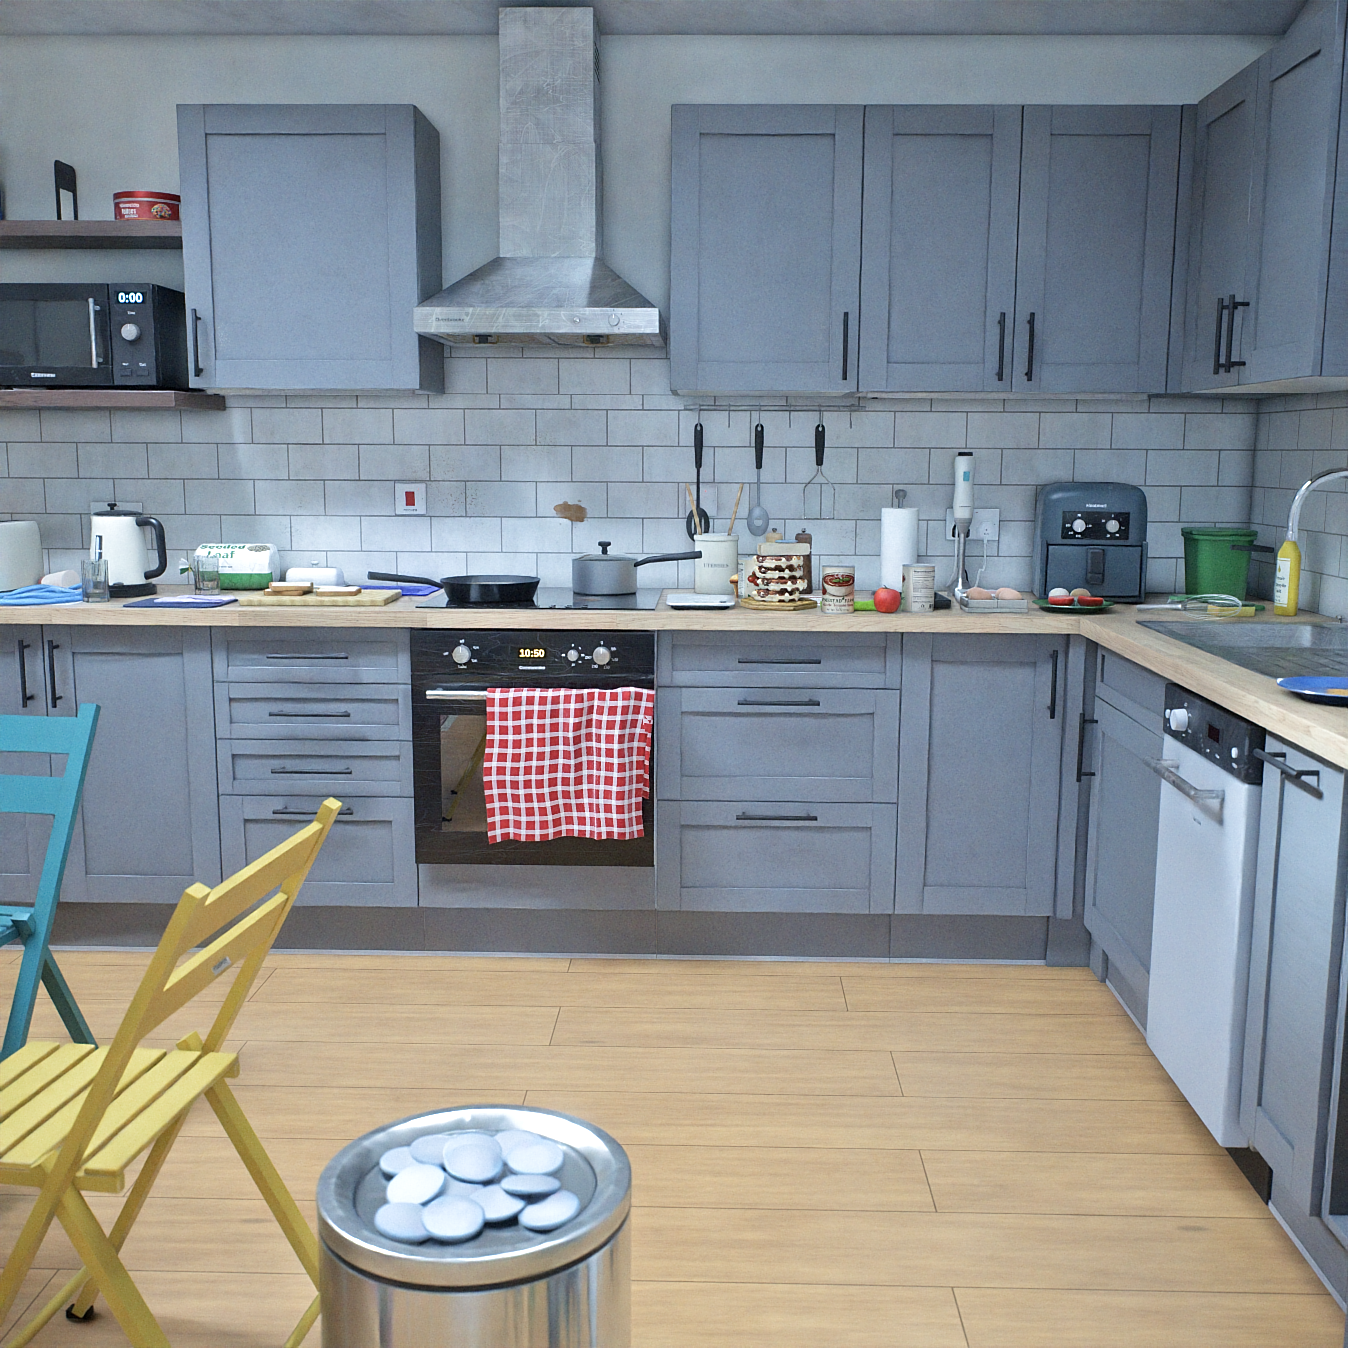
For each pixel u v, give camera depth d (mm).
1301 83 2865
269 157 3575
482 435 3979
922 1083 2956
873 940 3649
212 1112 2807
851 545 4001
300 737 3538
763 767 3529
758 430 3895
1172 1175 2586
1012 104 3505
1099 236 3555
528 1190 1337
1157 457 3943
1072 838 3508
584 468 3986
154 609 3457
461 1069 3009
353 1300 1267
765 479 3979
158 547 3726
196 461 4010
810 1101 2871
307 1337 2098
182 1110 1843
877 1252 2331
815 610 3511
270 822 3581
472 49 3832
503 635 3443
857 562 4008
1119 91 3808
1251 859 2390
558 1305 1265
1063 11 3684
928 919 3637
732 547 3868
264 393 3707
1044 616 3414
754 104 3520
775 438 3961
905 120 3517
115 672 3532
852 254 3569
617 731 3387
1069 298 3580
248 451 4002
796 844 3557
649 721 3417
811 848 3557
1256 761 2365
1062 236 3558
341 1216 1295
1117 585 3680
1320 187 2749
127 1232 2120
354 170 3575
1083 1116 2814
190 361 3650
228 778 3558
